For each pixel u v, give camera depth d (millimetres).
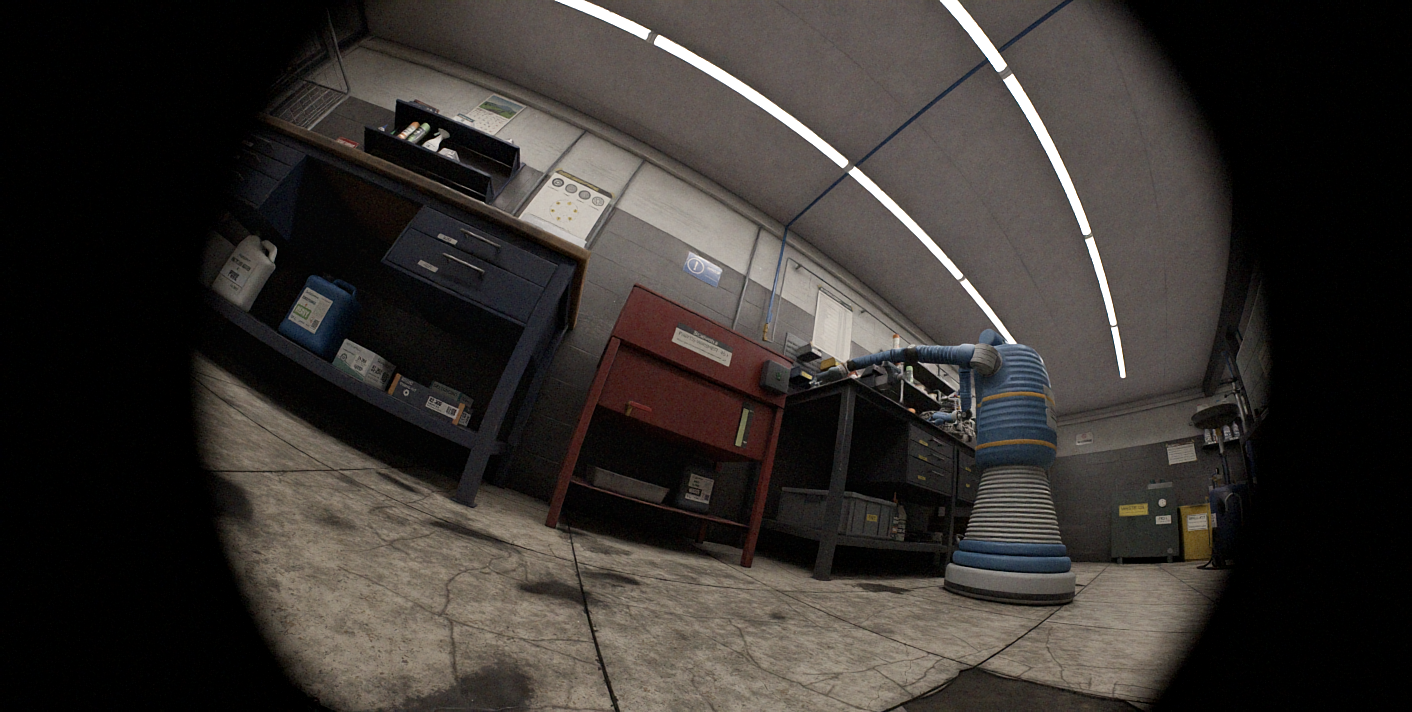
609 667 285
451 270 837
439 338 1288
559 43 1489
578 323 1671
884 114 1623
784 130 1915
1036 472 1097
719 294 2175
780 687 319
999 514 1094
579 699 211
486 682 181
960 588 1043
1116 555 2422
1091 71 854
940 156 1739
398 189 768
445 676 161
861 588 1093
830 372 2050
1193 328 1749
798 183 2285
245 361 629
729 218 2416
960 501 1925
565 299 1249
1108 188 1338
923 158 1798
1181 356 2114
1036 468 1108
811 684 334
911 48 1217
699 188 2332
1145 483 2712
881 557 2342
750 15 1274
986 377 1381
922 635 560
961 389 1908
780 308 2418
